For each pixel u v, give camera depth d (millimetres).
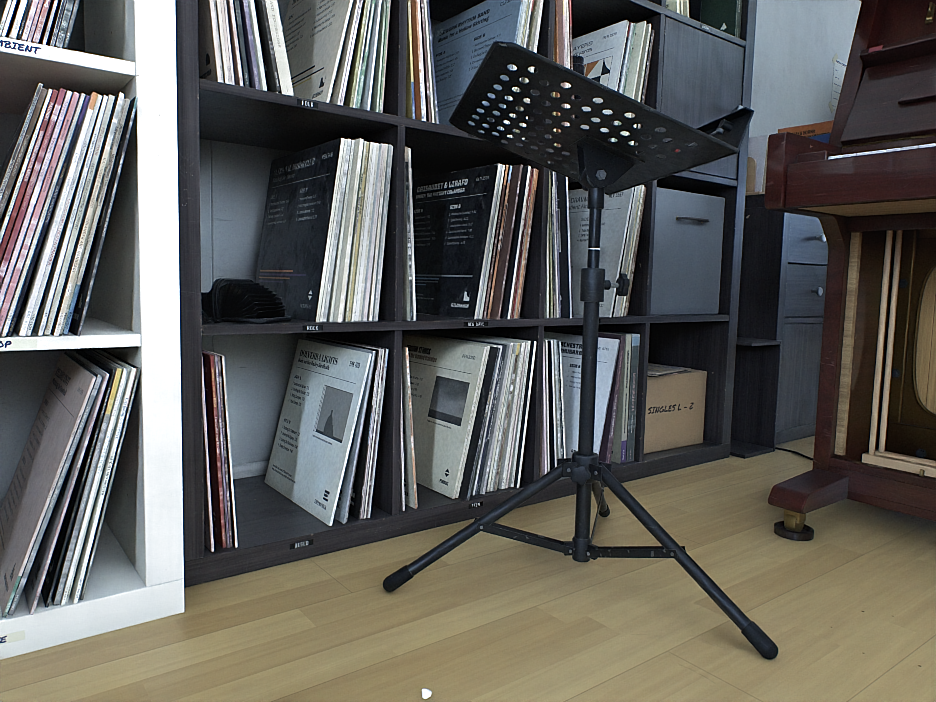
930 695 828
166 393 944
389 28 1227
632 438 1714
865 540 1334
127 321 985
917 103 1247
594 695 811
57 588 893
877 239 1474
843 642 947
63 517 877
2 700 774
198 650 887
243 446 1513
